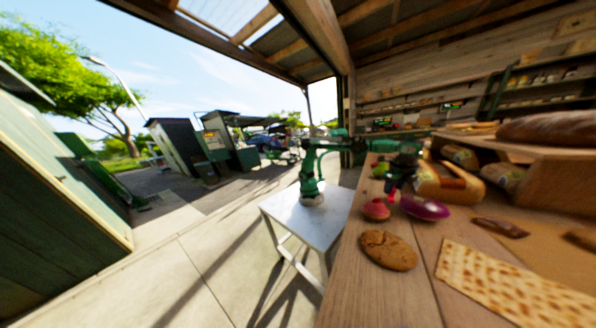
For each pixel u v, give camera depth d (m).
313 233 0.436
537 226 0.250
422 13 1.370
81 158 1.741
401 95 2.119
